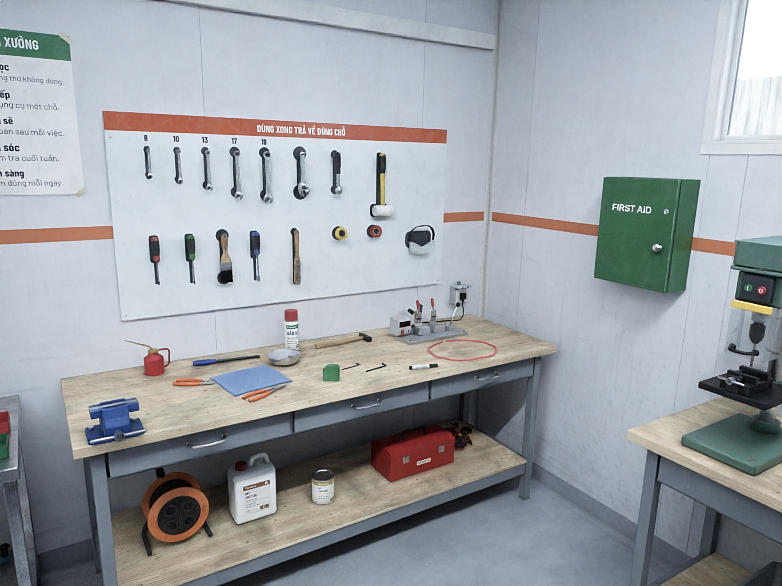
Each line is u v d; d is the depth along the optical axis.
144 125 2.361
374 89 2.897
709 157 2.315
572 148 2.882
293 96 2.685
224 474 2.892
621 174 2.662
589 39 2.732
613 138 2.678
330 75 2.760
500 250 3.404
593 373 2.919
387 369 2.581
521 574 2.607
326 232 2.895
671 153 2.446
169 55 2.375
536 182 3.109
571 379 3.046
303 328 2.960
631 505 2.807
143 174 2.396
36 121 2.179
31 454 2.406
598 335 2.868
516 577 2.588
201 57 2.442
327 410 2.372
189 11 2.381
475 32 3.101
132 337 2.524
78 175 2.288
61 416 2.437
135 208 2.406
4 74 2.099
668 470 1.984
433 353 2.807
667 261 2.350
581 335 2.958
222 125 2.524
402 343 2.950
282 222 2.761
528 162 3.143
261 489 2.533
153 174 2.416
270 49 2.586
